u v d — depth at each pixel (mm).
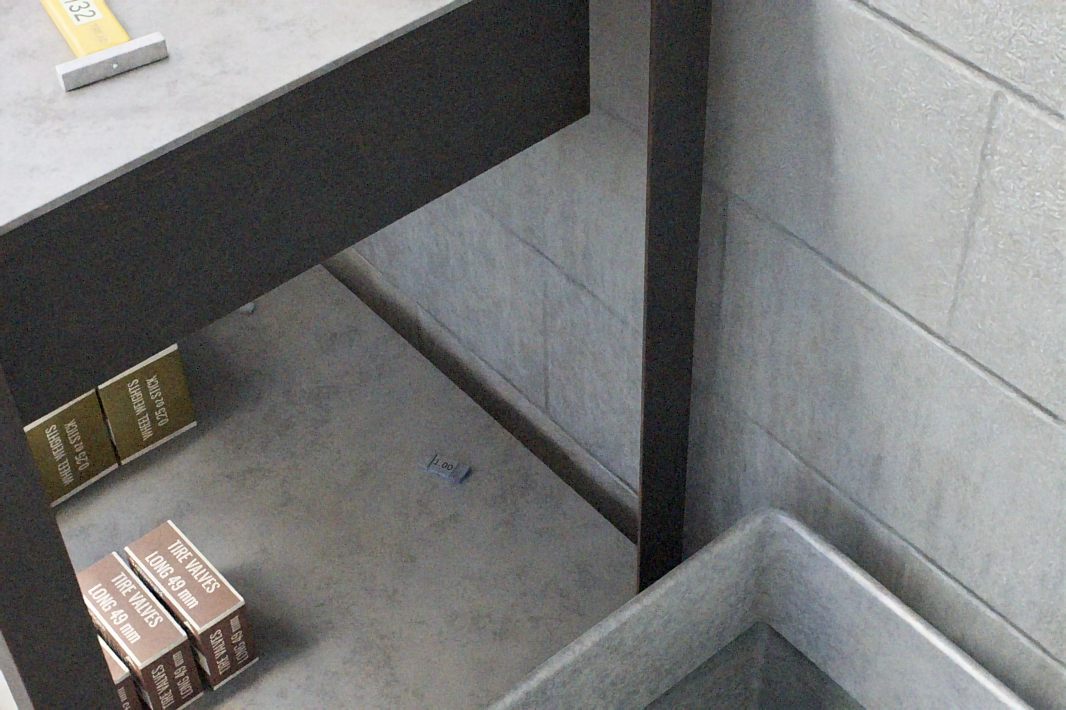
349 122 994
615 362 1458
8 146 807
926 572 1241
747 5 1091
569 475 1639
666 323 1242
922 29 979
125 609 1378
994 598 1191
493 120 1076
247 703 1413
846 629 1265
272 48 854
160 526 1435
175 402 1592
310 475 1580
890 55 1010
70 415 1516
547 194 1411
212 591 1387
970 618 1226
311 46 854
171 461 1598
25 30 872
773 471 1341
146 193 924
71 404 1510
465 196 1529
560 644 1442
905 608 1201
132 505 1563
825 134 1092
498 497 1554
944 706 1210
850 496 1272
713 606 1287
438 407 1633
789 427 1292
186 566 1406
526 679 1172
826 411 1243
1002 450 1105
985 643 1226
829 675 1319
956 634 1250
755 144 1155
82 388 972
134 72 844
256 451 1602
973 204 1015
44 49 860
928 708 1228
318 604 1479
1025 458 1091
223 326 1719
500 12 1026
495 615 1465
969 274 1048
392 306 1780
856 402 1208
